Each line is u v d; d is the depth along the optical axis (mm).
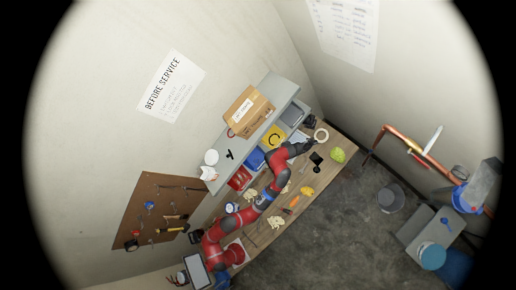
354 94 925
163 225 1181
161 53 532
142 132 678
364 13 392
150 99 614
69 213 581
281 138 1053
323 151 1207
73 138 460
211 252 1056
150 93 599
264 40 785
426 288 1115
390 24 359
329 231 1816
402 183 1525
